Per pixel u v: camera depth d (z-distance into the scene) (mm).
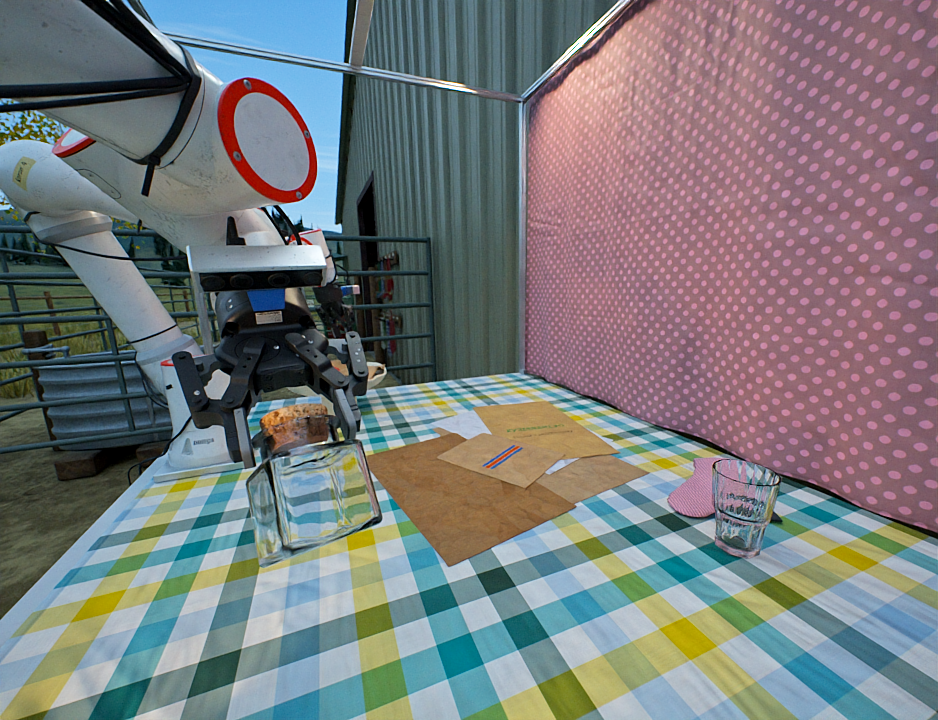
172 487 721
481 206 2128
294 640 400
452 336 2838
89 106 200
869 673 353
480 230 2160
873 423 587
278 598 455
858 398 606
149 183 237
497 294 2117
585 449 838
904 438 560
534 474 733
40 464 2653
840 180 606
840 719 317
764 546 525
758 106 697
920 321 533
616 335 1100
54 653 391
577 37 1336
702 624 408
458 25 2186
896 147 540
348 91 5853
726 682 348
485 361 2309
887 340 564
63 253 721
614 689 344
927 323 529
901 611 418
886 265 560
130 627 420
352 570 497
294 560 518
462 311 2543
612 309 1107
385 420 1062
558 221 1320
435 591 460
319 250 307
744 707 327
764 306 717
